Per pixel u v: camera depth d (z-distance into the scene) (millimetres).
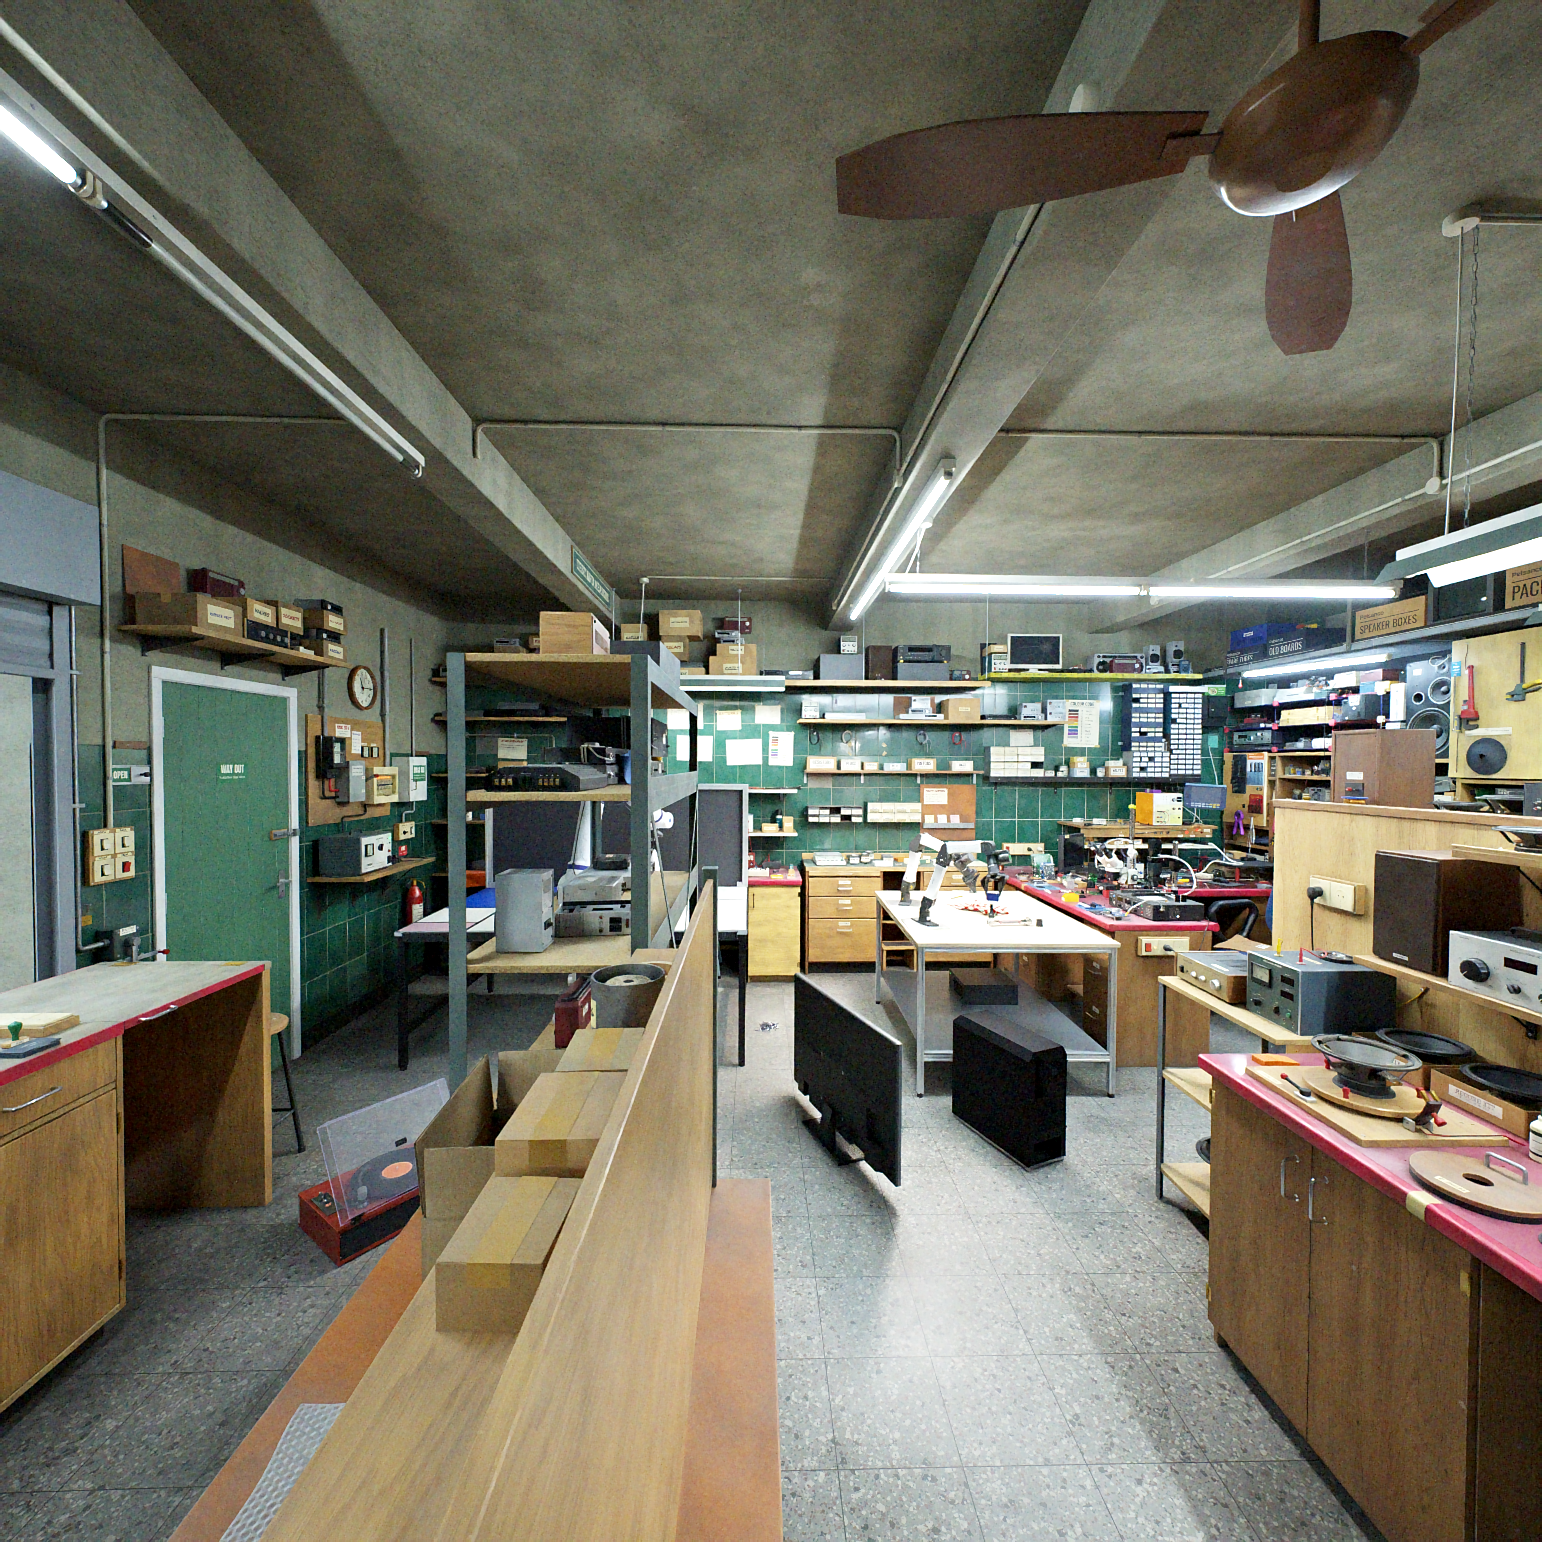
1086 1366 1902
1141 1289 2180
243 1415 1752
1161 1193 2652
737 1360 937
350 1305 1029
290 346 1781
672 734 5749
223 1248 2347
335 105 1423
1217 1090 1944
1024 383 1995
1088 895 4539
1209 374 2383
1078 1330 2022
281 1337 1987
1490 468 2641
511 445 2939
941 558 4529
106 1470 1619
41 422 2477
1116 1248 2363
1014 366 1910
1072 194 962
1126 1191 2677
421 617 5269
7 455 2365
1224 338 2182
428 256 1843
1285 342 1323
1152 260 1846
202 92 1398
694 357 2293
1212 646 5854
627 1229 432
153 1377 1860
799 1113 3255
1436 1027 2010
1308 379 2414
